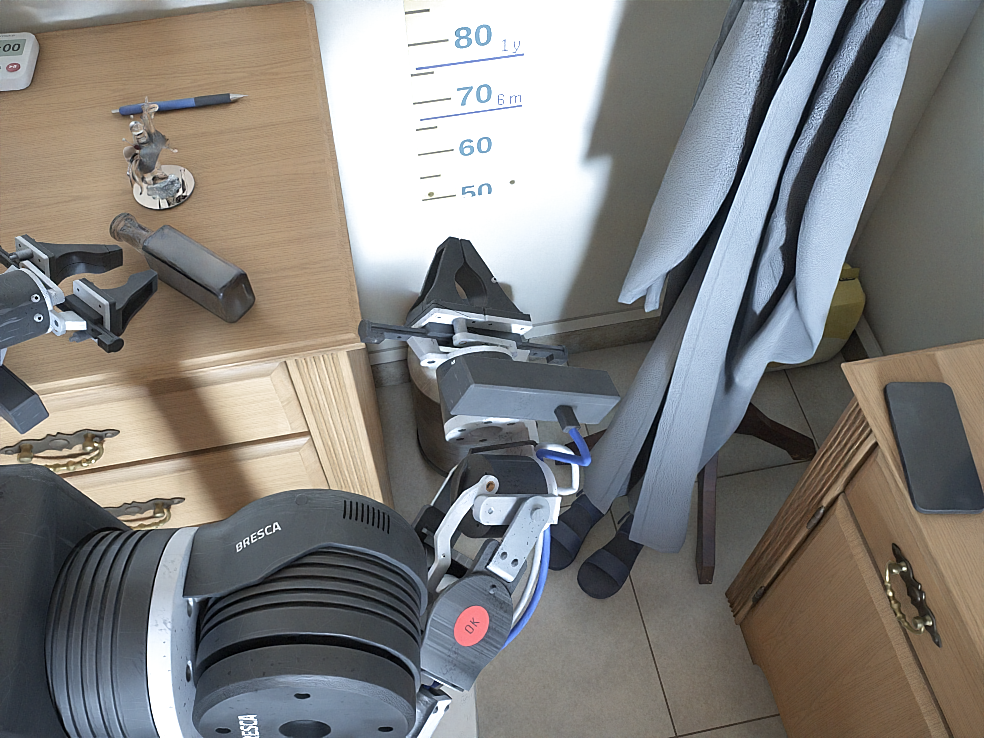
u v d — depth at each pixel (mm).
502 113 1331
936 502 912
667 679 1549
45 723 364
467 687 580
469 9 1174
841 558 1144
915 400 975
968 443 948
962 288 1496
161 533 414
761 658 1516
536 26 1221
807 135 877
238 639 373
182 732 383
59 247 806
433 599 582
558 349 712
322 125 984
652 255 1085
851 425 1071
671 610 1612
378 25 1171
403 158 1371
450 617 564
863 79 844
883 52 777
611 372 1876
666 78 1343
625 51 1286
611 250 1661
